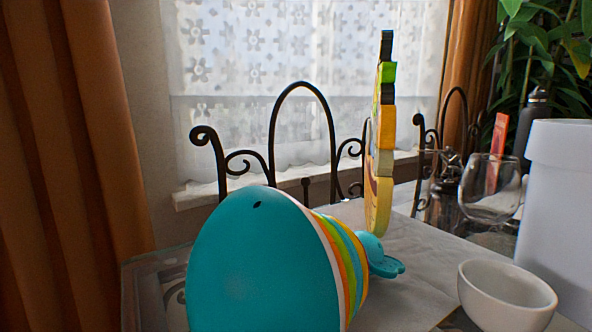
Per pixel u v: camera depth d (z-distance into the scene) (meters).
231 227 0.188
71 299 0.576
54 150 0.448
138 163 0.552
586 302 0.262
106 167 0.508
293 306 0.155
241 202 0.203
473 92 1.139
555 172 0.276
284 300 0.156
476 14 1.053
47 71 0.427
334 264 0.166
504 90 1.116
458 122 1.154
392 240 0.430
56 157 0.452
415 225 0.478
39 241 0.456
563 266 0.277
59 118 0.447
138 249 0.567
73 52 0.452
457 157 0.634
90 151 0.557
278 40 0.733
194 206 0.681
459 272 0.272
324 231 0.197
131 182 0.539
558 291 0.283
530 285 0.266
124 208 0.537
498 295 0.288
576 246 0.265
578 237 0.263
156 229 0.709
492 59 1.192
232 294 0.165
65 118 0.458
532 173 0.306
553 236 0.282
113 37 0.493
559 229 0.277
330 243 0.192
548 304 0.235
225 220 0.197
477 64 1.113
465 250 0.401
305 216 0.180
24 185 0.432
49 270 0.474
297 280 0.159
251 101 0.767
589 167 0.245
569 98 1.029
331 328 0.155
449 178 0.652
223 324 0.165
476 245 0.414
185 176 0.695
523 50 1.104
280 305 0.155
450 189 0.630
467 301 0.258
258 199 0.198
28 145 0.488
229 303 0.164
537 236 0.297
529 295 0.266
